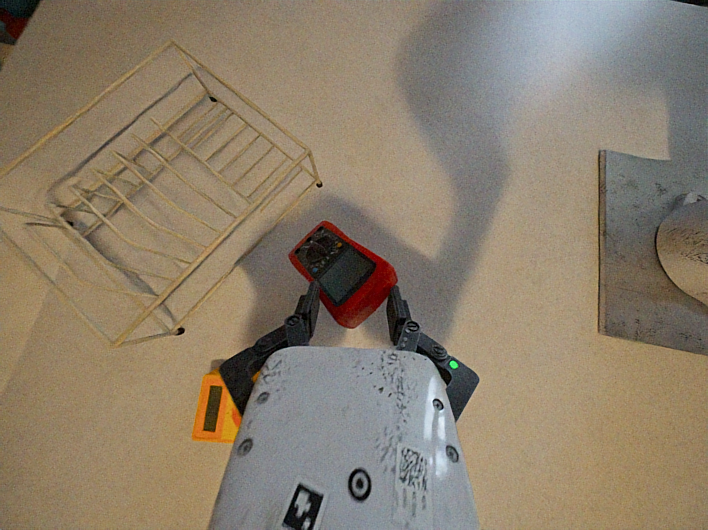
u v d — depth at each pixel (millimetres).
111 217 317
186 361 287
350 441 86
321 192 333
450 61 382
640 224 328
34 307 292
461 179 343
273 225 300
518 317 308
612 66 390
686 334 301
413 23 394
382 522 68
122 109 348
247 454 83
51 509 255
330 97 363
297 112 356
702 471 281
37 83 352
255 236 318
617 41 400
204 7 388
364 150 347
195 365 286
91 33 372
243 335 294
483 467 275
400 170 343
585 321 310
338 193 333
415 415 97
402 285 312
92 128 341
